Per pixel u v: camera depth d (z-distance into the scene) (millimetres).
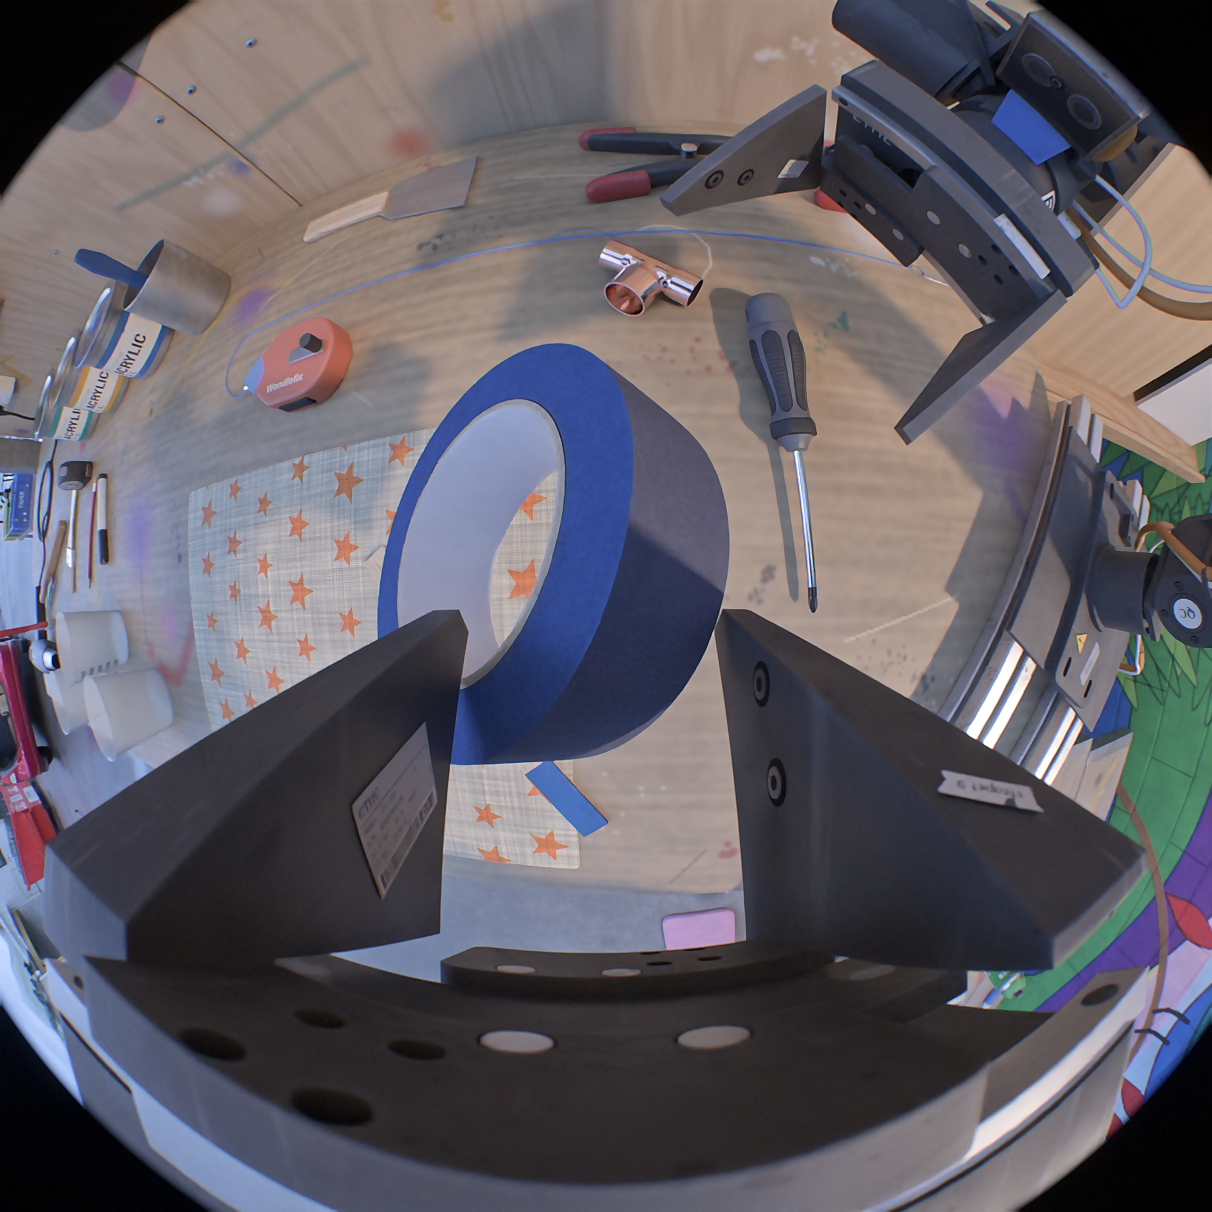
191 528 307
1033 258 58
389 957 1435
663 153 239
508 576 285
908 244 107
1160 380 303
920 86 53
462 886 1334
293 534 296
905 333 247
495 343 272
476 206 259
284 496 294
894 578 267
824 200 226
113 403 296
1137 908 339
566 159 249
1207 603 76
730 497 272
